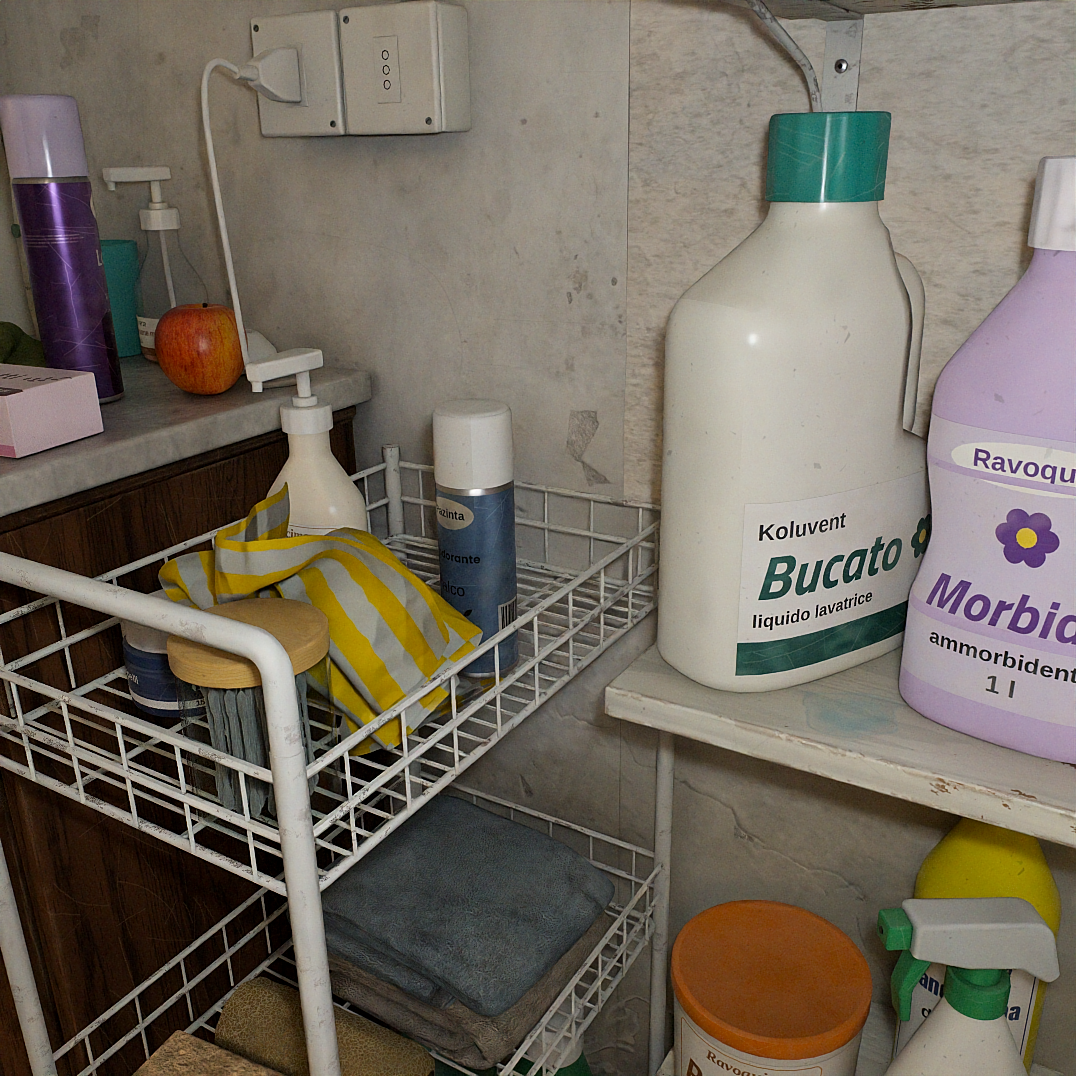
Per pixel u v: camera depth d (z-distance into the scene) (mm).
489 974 717
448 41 719
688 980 663
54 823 697
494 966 724
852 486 526
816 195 494
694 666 554
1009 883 643
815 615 542
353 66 744
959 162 602
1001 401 451
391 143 798
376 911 763
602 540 814
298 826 432
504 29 721
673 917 900
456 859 821
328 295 878
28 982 632
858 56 611
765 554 518
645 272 726
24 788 673
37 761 678
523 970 731
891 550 558
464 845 837
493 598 619
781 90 641
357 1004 771
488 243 782
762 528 513
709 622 538
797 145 491
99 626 641
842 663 565
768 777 802
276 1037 689
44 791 686
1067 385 434
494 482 594
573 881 807
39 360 888
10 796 680
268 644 408
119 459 668
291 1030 688
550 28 703
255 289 920
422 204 801
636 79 686
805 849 806
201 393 780
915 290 557
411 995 733
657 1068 916
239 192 894
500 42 725
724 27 646
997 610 479
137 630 583
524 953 742
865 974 663
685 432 519
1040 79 569
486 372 820
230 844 847
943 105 597
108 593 450
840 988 654
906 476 546
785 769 792
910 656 522
